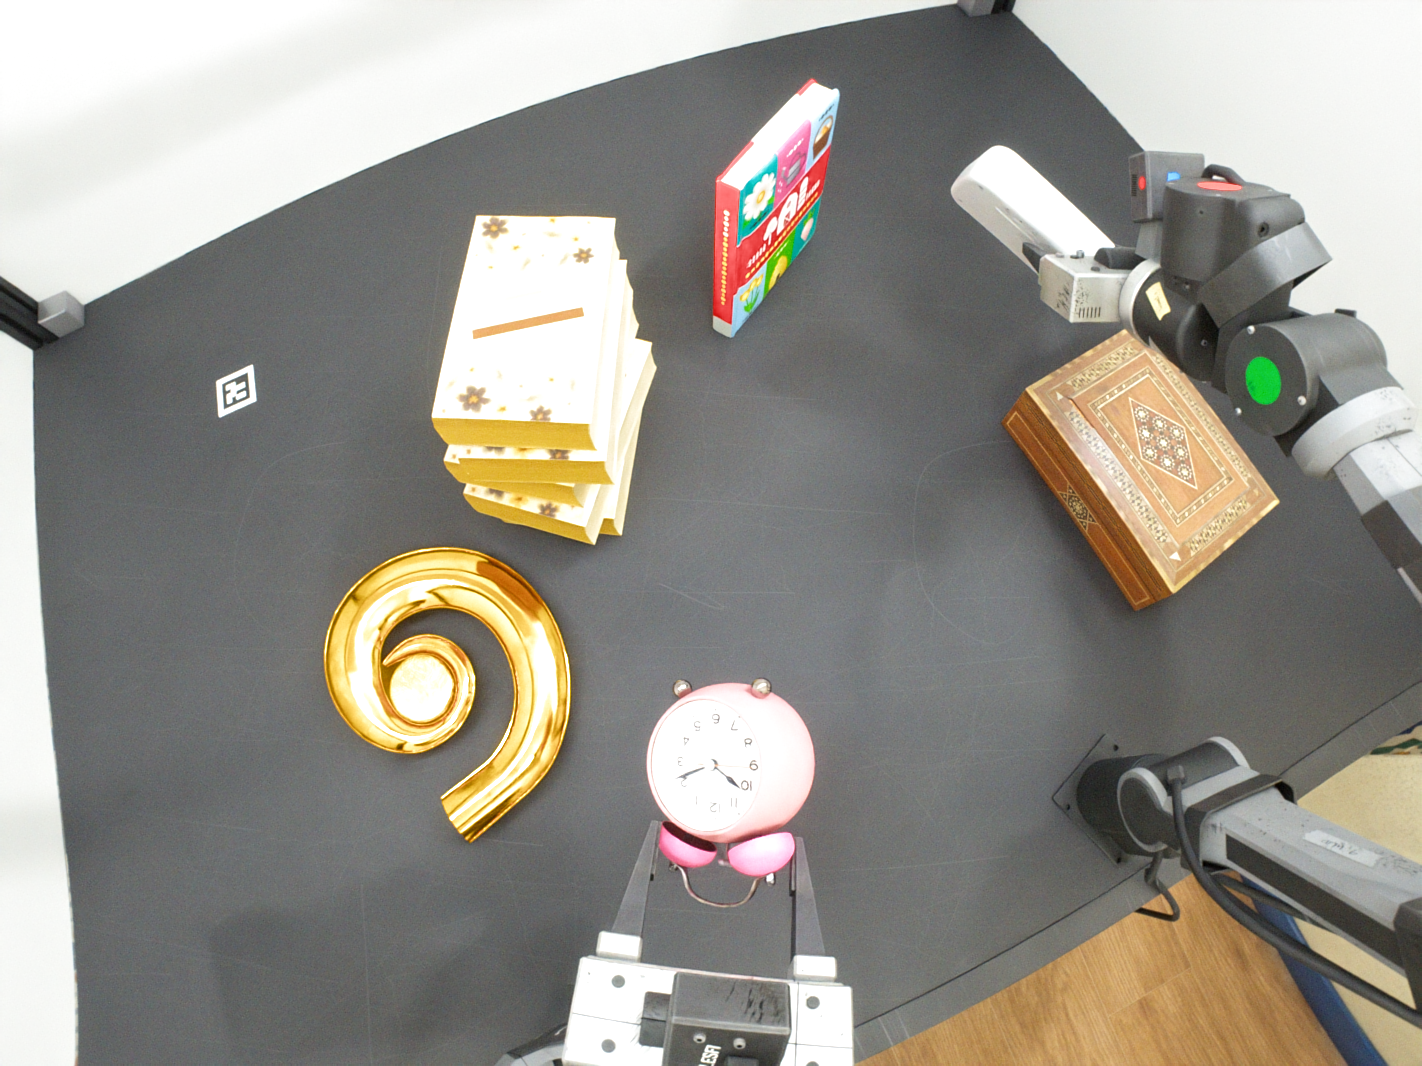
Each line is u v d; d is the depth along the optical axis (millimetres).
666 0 799
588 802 603
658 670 640
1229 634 638
